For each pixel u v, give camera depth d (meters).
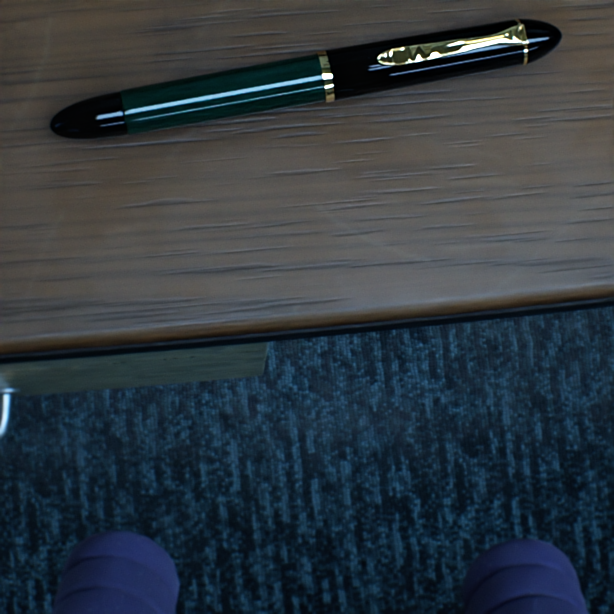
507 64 0.351
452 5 0.362
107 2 0.355
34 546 1.027
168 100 0.339
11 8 0.353
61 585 0.158
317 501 1.052
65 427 1.047
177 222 0.345
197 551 1.037
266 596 1.034
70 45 0.352
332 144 0.352
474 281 0.348
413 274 0.347
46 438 1.044
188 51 0.354
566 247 0.352
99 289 0.340
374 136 0.354
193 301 0.342
